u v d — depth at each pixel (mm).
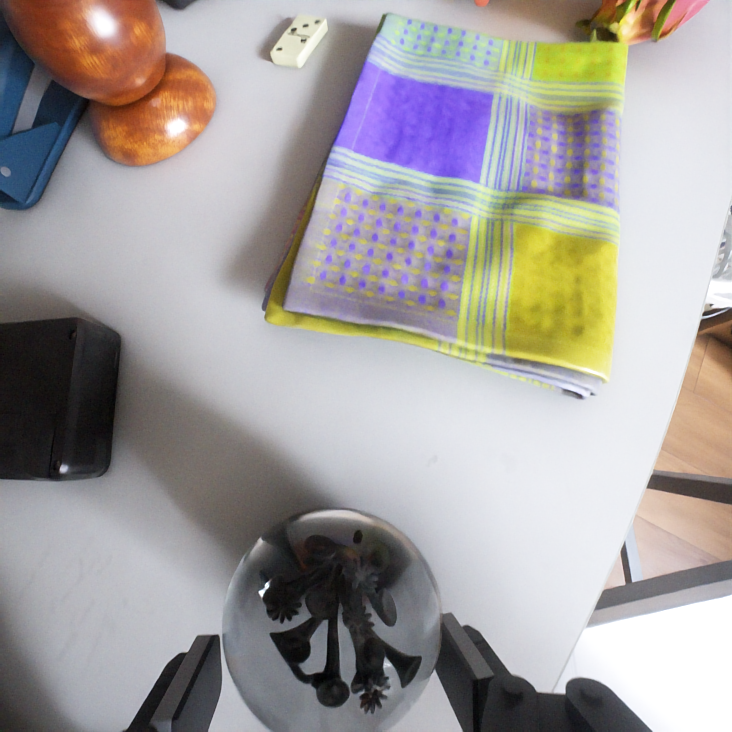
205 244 199
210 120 221
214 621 155
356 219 179
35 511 171
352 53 227
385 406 173
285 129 214
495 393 171
